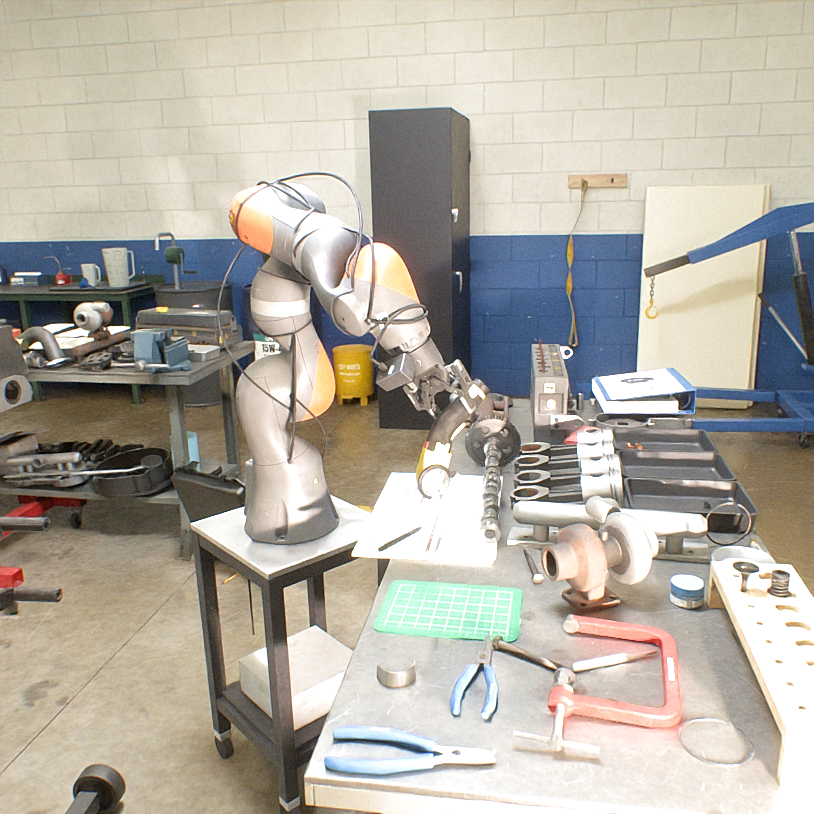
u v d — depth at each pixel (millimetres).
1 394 3078
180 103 5832
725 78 5097
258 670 2069
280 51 5591
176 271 5629
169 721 2367
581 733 1037
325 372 1871
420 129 4643
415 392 1569
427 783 956
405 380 1428
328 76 5575
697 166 5273
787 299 5393
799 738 912
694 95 5159
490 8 5252
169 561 3402
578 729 1044
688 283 5339
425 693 1127
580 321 5706
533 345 2567
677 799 921
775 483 4108
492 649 1231
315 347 1839
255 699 2086
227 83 5725
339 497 4066
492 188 5569
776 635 1106
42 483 3628
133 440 5091
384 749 1016
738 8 4974
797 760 921
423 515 1721
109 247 6261
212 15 5613
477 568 1493
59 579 3263
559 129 5377
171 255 5552
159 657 2697
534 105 5365
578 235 5544
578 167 5420
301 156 5768
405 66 5457
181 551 3434
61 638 2826
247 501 2047
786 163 5164
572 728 1047
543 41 5245
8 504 4076
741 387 5413
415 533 1632
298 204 1689
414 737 1012
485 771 973
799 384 5532
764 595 1214
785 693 980
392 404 5153
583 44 5203
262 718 2035
